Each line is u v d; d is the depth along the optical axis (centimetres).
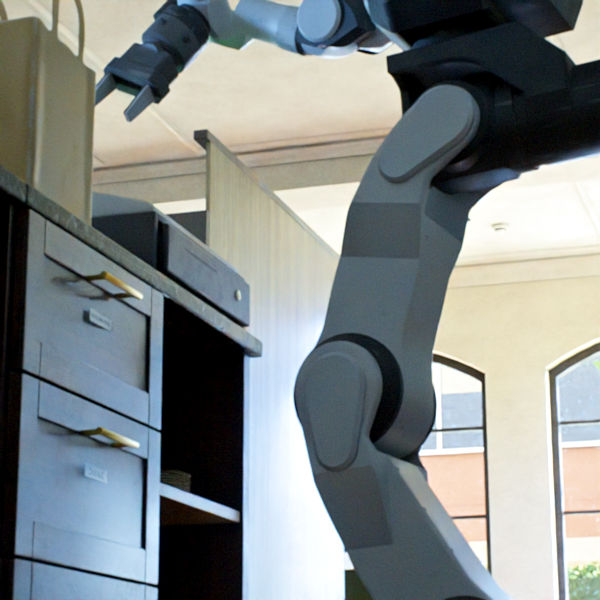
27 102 211.9
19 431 194.2
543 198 955.0
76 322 212.9
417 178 198.1
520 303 1082.6
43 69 216.0
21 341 197.2
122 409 223.5
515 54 198.1
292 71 770.4
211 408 280.2
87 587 208.3
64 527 204.5
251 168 879.4
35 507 197.4
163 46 256.7
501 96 198.7
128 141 860.7
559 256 1071.5
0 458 193.1
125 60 256.2
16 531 191.2
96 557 211.6
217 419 279.4
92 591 209.6
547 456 1051.6
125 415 225.0
